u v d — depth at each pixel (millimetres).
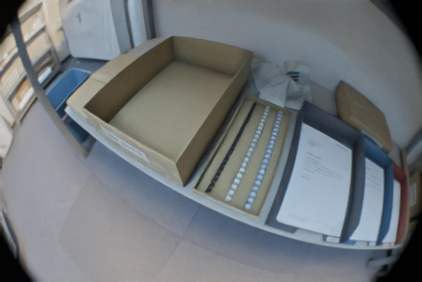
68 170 656
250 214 311
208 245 521
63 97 716
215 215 588
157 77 577
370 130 355
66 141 757
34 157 670
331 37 424
